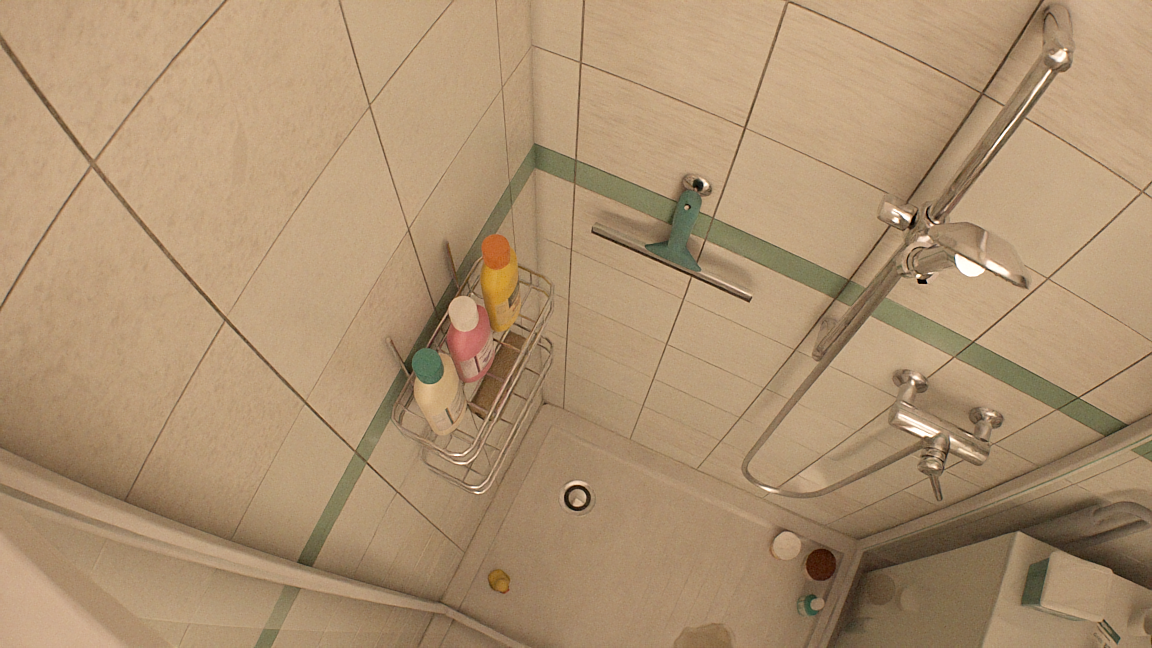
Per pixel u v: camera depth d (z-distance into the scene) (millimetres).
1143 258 647
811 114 752
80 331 358
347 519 941
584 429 2110
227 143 426
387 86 589
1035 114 591
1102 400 894
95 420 396
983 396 1053
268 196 496
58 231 315
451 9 628
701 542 2033
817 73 698
